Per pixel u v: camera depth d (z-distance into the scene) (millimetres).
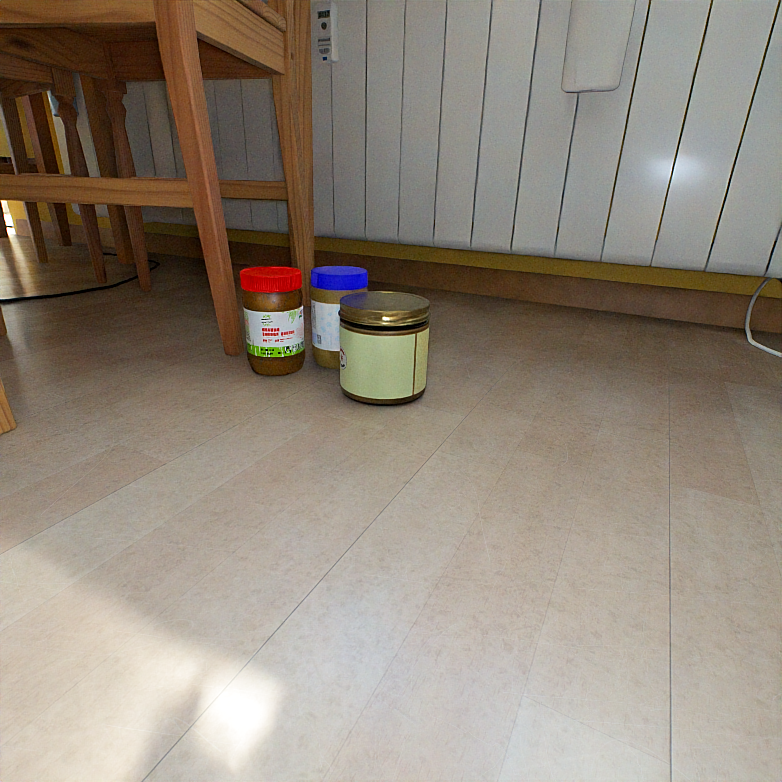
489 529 349
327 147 1026
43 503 363
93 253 1057
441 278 1121
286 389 570
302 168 857
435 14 847
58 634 260
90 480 391
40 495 371
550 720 226
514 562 319
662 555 329
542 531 349
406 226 1004
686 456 453
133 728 217
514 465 430
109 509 358
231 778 200
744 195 735
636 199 801
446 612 281
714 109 718
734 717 229
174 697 231
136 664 246
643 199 797
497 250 940
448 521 356
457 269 1098
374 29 903
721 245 769
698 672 250
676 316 923
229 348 666
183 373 608
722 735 222
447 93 881
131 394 546
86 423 480
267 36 718
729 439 486
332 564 313
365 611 280
